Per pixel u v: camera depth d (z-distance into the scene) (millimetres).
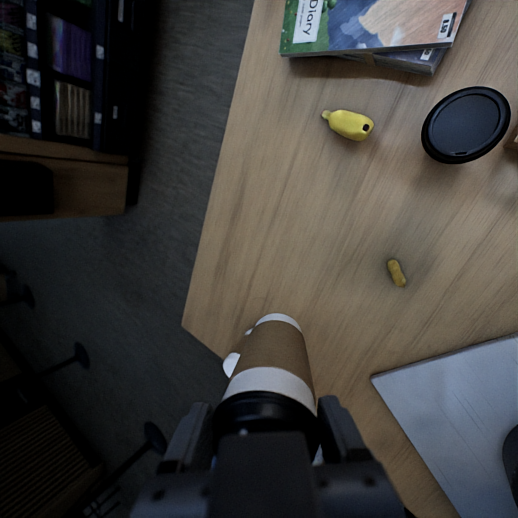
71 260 2573
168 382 2122
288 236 467
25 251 3136
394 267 373
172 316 1916
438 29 276
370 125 319
